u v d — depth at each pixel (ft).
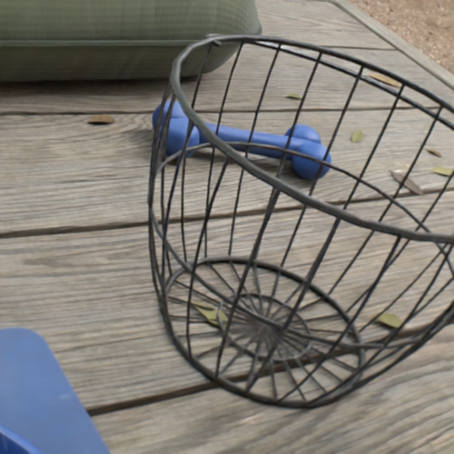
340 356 1.702
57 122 2.169
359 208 2.244
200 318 1.633
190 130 1.321
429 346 1.774
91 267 1.688
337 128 1.843
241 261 1.852
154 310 1.627
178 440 1.340
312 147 2.255
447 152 2.760
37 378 1.355
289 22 3.464
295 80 2.920
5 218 1.742
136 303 1.630
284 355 1.618
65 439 1.255
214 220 1.984
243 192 2.139
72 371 1.412
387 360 1.691
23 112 2.168
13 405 1.284
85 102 2.313
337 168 1.853
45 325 1.494
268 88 2.786
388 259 1.205
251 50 3.048
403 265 2.048
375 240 2.118
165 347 1.540
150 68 2.453
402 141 2.730
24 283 1.579
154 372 1.472
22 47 2.116
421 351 1.750
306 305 1.772
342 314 1.780
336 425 1.476
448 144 2.824
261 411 1.458
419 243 2.168
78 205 1.868
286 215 2.101
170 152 2.133
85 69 2.318
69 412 1.309
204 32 2.458
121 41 2.280
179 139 2.118
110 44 2.257
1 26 2.059
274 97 2.735
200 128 1.295
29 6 2.101
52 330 1.488
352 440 1.450
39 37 2.130
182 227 1.762
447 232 2.266
